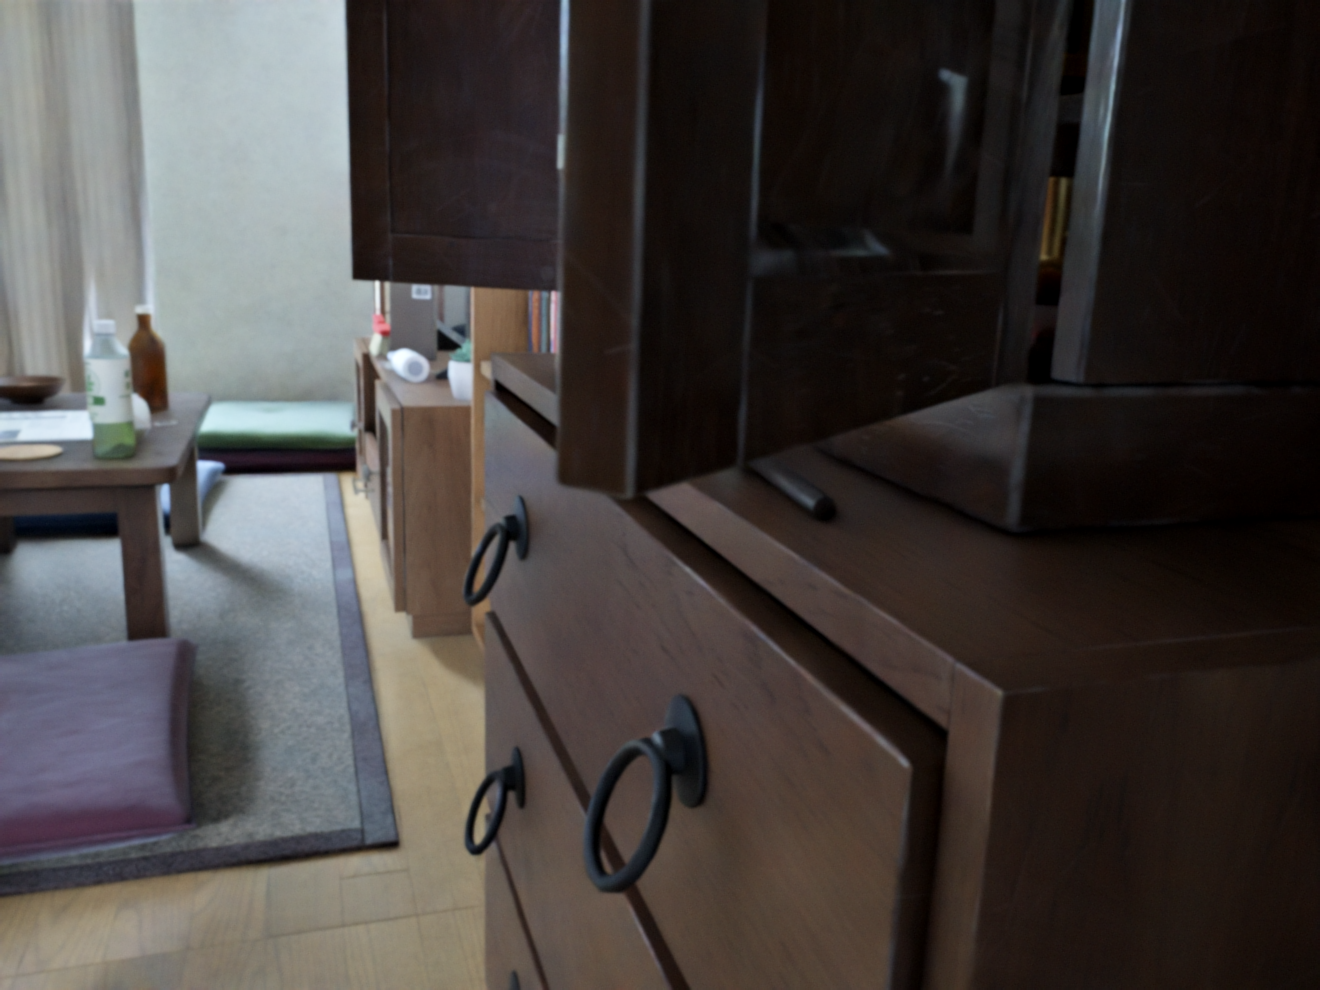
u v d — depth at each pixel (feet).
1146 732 0.821
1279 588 1.034
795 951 1.059
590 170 0.543
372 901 3.876
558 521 1.982
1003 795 0.792
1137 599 0.986
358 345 8.994
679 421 0.591
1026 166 1.025
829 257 0.723
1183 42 1.106
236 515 8.770
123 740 4.491
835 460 1.562
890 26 0.740
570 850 1.989
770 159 0.675
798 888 1.047
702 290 0.589
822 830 0.992
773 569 1.140
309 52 11.488
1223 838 0.872
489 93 2.451
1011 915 0.822
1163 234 1.153
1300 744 0.874
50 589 6.891
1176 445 1.223
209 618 6.490
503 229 2.507
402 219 2.594
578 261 0.557
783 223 0.705
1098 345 1.160
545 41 2.381
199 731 5.056
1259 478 1.271
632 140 0.526
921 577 1.028
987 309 0.999
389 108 2.546
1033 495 1.180
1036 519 1.188
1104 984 0.870
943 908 0.853
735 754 1.191
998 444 1.195
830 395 0.747
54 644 6.015
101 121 10.666
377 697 5.550
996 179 0.998
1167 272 1.165
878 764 0.889
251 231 11.718
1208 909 0.886
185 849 4.112
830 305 0.725
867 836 0.912
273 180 11.668
